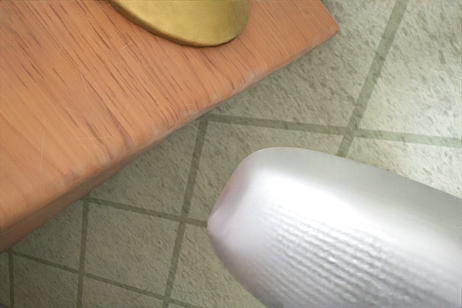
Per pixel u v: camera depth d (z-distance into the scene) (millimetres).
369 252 62
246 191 68
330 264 63
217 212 71
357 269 62
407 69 351
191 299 560
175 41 232
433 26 332
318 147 409
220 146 455
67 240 624
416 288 61
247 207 67
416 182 72
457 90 342
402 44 346
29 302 731
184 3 229
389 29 346
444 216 64
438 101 350
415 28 338
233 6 252
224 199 70
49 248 650
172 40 232
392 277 61
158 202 522
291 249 64
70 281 659
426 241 61
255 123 427
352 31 358
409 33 341
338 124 392
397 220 62
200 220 504
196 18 234
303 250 64
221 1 244
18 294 737
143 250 564
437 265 60
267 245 65
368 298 62
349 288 63
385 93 365
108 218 570
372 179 67
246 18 264
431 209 65
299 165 67
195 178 484
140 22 222
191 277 545
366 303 62
